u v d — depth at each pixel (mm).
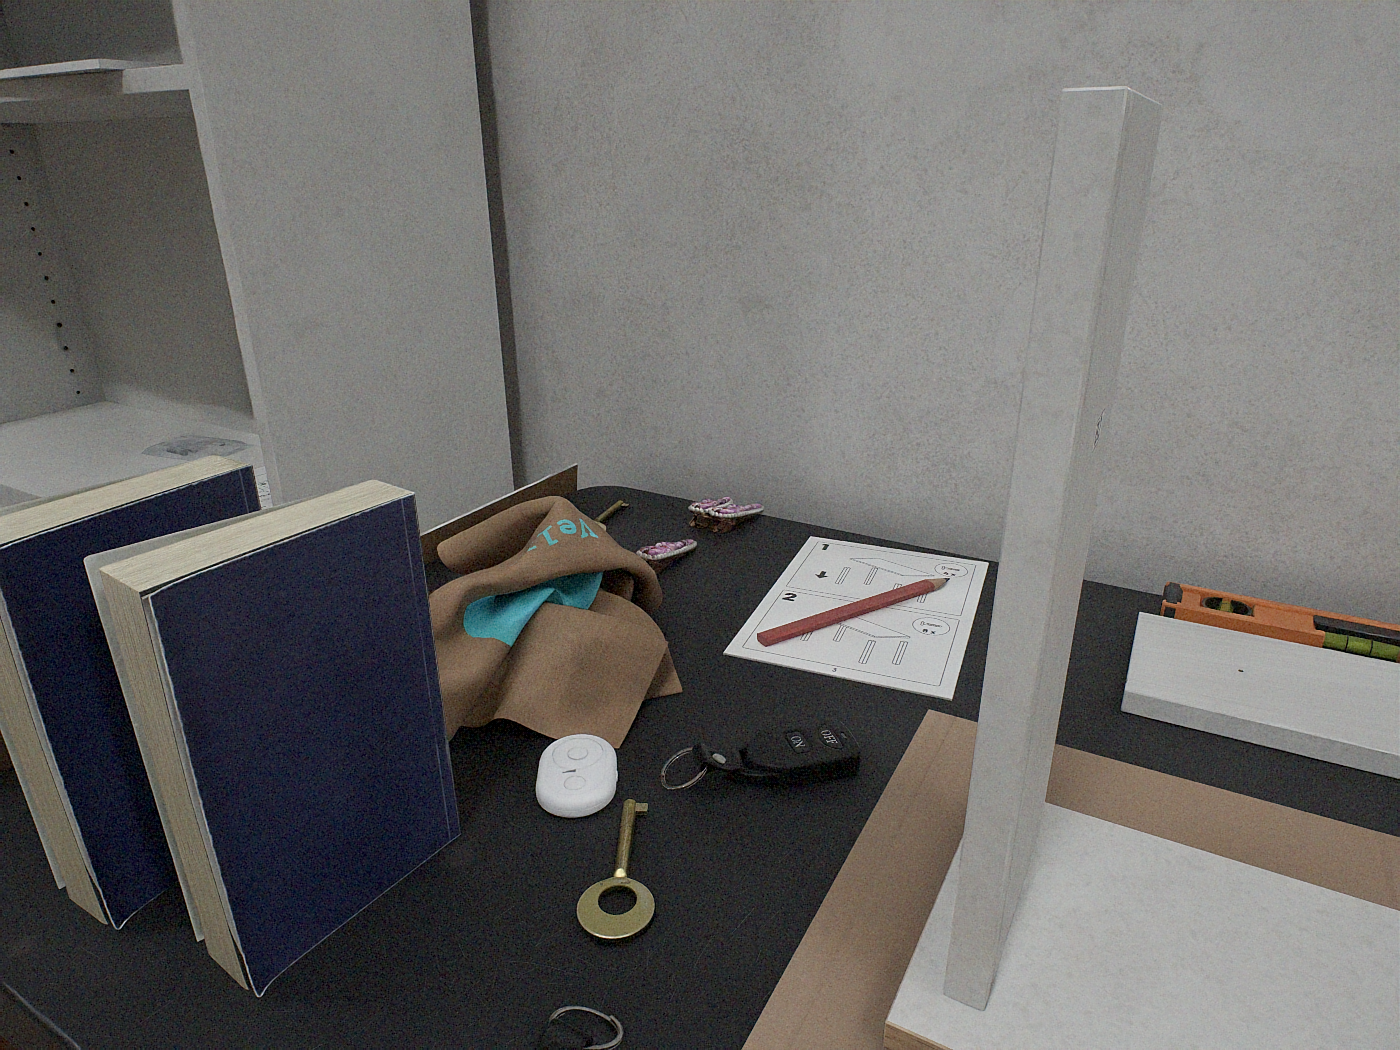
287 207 680
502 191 898
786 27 706
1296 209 582
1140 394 665
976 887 307
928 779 469
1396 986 333
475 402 892
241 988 360
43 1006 353
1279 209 587
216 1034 342
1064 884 380
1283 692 523
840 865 420
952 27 648
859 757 481
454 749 504
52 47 1114
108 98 704
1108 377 300
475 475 911
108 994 358
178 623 300
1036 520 254
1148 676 541
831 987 353
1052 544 254
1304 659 557
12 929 389
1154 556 698
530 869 419
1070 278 229
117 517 361
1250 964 342
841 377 781
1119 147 216
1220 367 633
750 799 463
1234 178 593
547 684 516
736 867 419
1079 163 220
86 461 1066
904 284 726
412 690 395
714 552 750
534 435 986
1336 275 583
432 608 508
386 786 395
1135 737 509
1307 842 424
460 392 871
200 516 392
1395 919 362
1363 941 352
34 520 348
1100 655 592
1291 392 617
